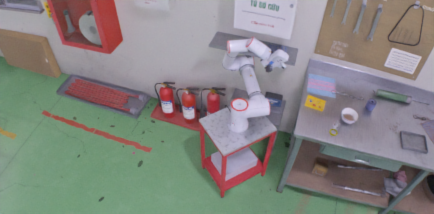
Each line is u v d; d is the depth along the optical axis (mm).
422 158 1736
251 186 2595
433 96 2060
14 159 2709
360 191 2298
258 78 2605
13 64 3672
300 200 2498
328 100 2078
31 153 2768
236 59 2262
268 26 1992
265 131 2142
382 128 1908
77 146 2846
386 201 2246
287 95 2632
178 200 2502
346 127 1916
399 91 2151
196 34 2478
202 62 2686
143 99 3206
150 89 3213
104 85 3416
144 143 2890
